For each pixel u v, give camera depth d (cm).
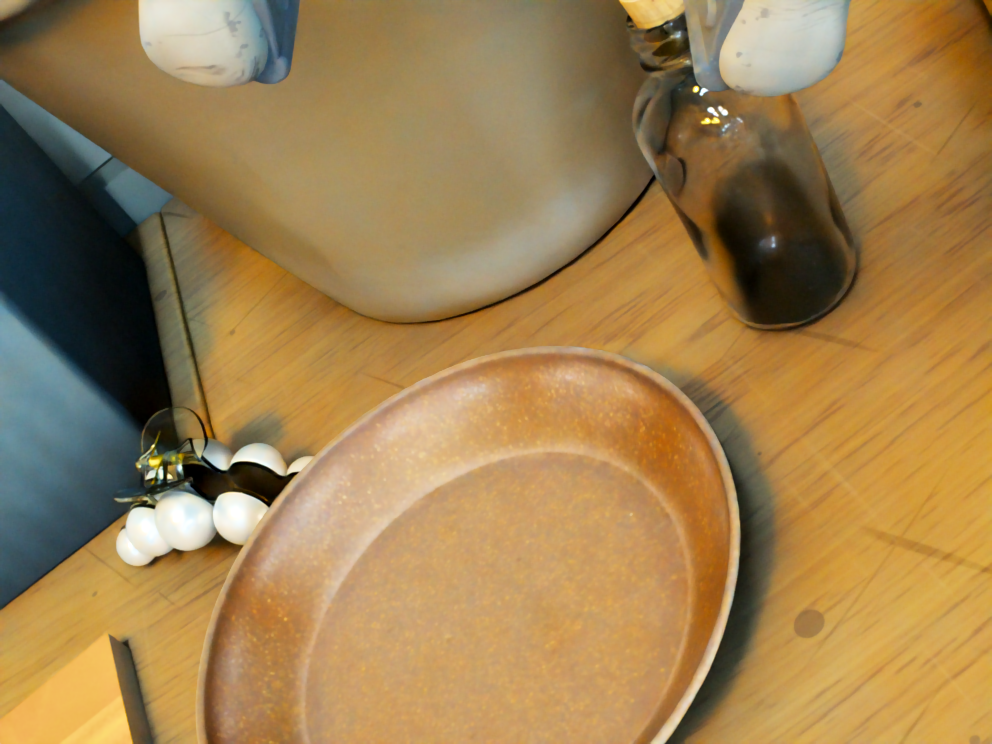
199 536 33.8
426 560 30.6
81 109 29.3
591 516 28.8
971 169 30.6
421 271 34.8
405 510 32.2
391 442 32.5
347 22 26.6
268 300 44.5
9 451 36.8
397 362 37.7
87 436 37.6
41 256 39.6
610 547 27.8
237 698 28.8
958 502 24.4
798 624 24.4
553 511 29.5
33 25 25.8
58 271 40.3
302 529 32.0
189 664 33.1
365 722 27.9
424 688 27.8
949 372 26.7
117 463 38.6
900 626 23.2
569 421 30.6
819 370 28.8
